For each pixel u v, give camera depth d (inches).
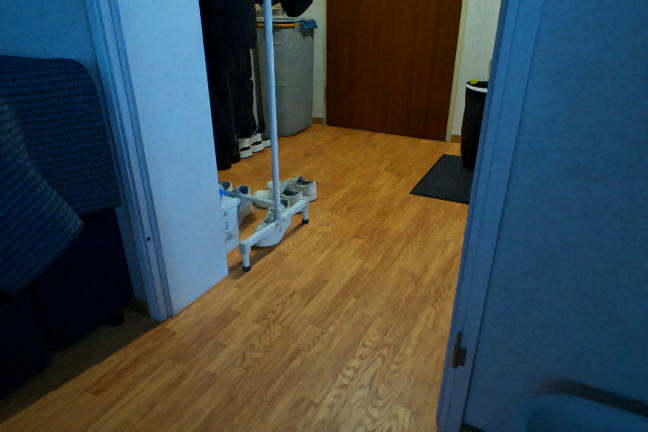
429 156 109.30
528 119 27.49
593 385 32.31
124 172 46.55
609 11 23.68
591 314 30.38
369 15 116.22
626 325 29.60
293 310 56.33
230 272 64.01
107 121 45.39
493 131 28.25
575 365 32.35
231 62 55.10
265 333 52.53
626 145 25.67
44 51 45.66
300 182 87.46
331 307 56.86
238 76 66.55
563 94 26.12
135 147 45.74
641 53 23.75
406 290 60.10
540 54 25.87
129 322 54.31
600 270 29.00
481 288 32.88
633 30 23.53
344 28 120.57
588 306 30.26
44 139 38.97
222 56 53.85
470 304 33.83
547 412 30.54
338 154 110.72
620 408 32.05
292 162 105.52
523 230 30.28
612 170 26.48
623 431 29.49
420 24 111.36
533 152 28.09
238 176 97.50
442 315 55.43
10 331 40.83
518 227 30.36
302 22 114.29
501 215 30.17
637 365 30.29
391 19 114.09
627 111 25.02
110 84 42.47
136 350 50.05
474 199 31.52
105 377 46.54
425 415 42.32
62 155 40.42
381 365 48.00
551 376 33.58
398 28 114.15
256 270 64.46
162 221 50.33
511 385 35.51
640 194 26.30
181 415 42.34
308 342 51.17
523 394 35.32
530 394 35.03
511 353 34.39
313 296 58.93
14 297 40.51
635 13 23.23
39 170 39.43
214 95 62.87
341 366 47.88
